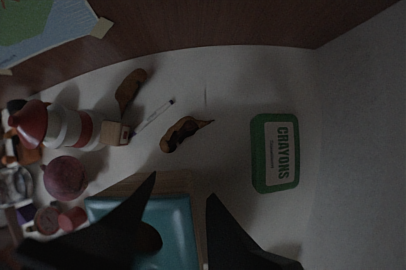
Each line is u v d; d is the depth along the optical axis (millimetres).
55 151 204
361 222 129
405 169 89
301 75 223
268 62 220
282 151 186
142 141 211
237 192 215
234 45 219
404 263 64
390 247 84
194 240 98
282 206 217
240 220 214
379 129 125
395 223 87
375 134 130
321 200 204
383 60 111
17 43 90
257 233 215
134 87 195
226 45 219
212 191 213
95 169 207
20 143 166
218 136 215
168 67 214
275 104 219
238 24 168
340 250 144
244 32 187
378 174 121
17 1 55
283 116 187
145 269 96
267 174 184
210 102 215
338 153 187
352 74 161
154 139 211
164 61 214
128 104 211
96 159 207
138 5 115
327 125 211
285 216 217
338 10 117
